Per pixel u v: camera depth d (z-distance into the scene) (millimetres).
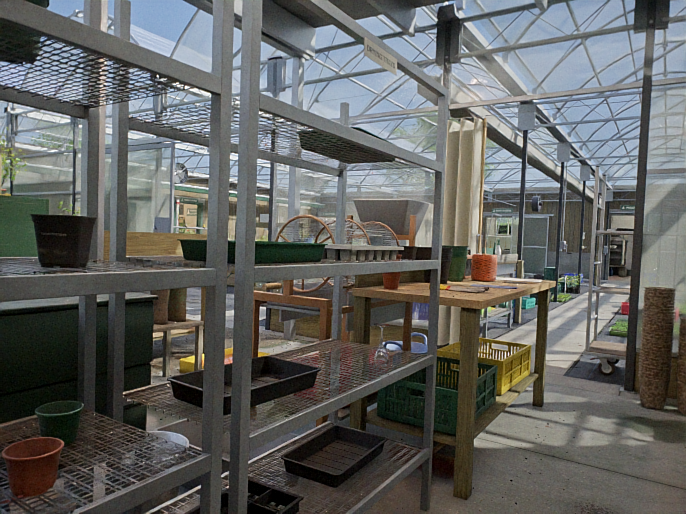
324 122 1271
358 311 2364
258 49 1058
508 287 2682
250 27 1041
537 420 3090
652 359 3383
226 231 1009
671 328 3361
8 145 8770
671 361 3382
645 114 3704
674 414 3299
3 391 1208
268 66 5649
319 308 2400
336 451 1928
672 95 9851
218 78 970
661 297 3349
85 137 1231
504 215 19045
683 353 3309
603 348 4406
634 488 2255
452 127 4449
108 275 801
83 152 1237
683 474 2415
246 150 1052
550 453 2604
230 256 1236
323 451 1923
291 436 2218
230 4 986
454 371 2807
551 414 3210
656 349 3362
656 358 3363
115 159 1299
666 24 3627
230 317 6534
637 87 3743
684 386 3299
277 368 1598
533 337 5898
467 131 4411
